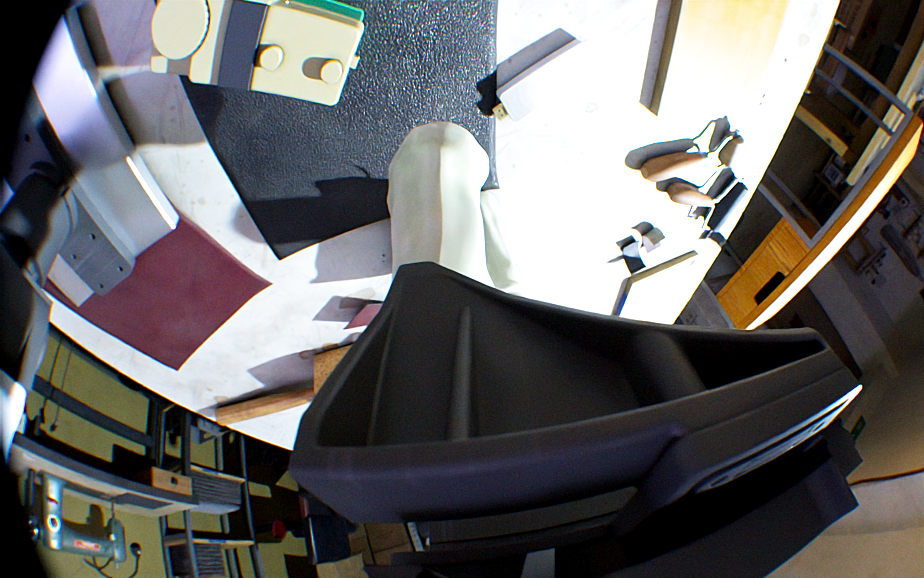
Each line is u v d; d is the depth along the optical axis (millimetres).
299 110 159
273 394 378
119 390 671
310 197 214
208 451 1283
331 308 321
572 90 250
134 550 337
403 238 117
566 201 365
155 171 108
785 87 329
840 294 2726
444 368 66
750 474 60
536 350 71
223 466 1375
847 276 2669
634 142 330
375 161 224
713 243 657
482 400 60
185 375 249
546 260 441
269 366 332
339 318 340
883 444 1458
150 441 773
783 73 304
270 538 1514
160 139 98
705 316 2580
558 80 226
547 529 93
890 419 1618
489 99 227
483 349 70
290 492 2019
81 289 81
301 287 277
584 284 542
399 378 63
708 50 236
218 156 140
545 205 356
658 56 245
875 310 2443
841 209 674
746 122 368
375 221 268
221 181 155
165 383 232
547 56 213
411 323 76
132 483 426
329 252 266
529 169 306
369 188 239
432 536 87
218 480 1090
